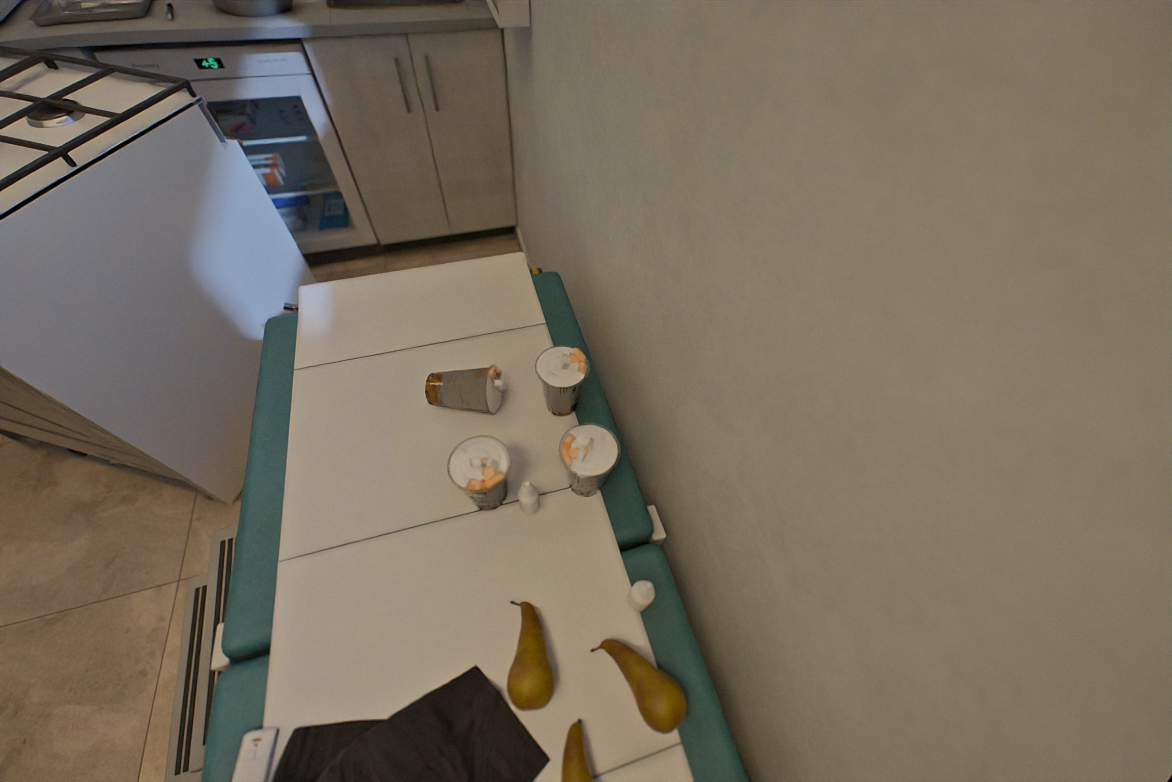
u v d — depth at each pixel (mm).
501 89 1662
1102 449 226
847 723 470
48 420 1089
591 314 1153
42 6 1315
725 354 556
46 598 1277
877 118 302
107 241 963
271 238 1342
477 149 1808
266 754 564
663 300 703
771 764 666
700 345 614
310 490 766
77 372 968
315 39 1411
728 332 539
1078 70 207
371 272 2060
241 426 1400
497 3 1113
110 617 1257
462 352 945
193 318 1175
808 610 495
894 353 326
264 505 749
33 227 851
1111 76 197
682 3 491
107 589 1295
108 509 1419
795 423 451
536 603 683
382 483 778
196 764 795
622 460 825
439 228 2037
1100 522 233
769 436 500
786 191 397
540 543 734
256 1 1347
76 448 1286
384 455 808
